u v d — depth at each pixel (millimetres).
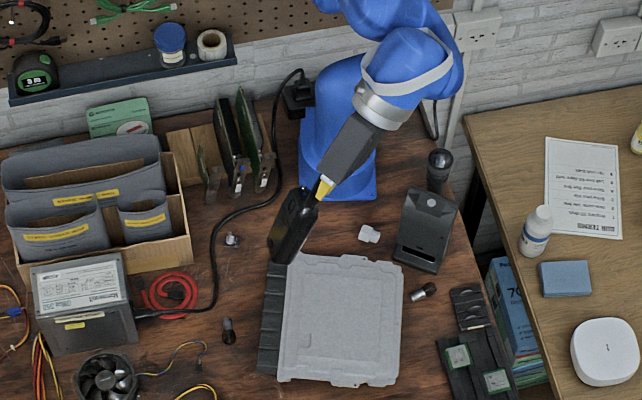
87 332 1721
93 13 1715
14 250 1752
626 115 2254
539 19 2039
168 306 1825
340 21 1879
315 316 1777
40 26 1654
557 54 2152
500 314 2421
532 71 2184
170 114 2031
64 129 1992
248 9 1797
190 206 1918
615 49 2126
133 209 1788
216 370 1772
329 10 1585
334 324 1772
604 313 2032
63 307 1655
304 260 1827
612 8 2059
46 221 1761
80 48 1778
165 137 1986
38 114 1935
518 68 2164
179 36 1754
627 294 2052
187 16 1776
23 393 1741
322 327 1769
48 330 1688
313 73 2026
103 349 1784
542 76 2208
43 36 1731
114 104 1929
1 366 1763
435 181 1838
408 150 1984
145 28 1776
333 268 1822
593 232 2114
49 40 1684
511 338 2361
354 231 1902
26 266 1754
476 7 1950
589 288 2040
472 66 2123
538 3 1996
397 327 1781
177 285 1844
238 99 1957
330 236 1896
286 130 1999
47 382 1752
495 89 2210
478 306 1813
